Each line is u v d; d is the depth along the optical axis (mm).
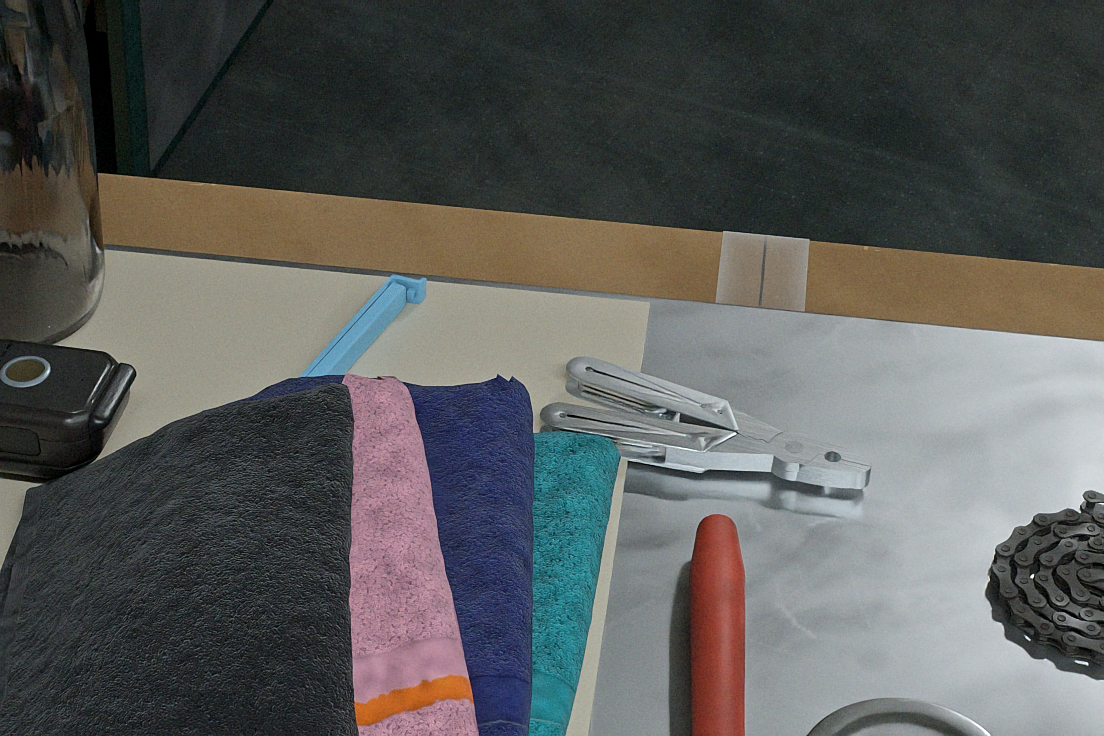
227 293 1249
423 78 3000
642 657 1078
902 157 2911
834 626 1096
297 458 1061
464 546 1067
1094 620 1094
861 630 1095
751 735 1047
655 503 1151
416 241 1497
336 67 3011
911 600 1109
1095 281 1491
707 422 1175
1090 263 2771
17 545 1092
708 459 1160
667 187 2851
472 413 1119
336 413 1073
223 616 1003
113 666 1001
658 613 1098
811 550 1131
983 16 3147
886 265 1496
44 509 1102
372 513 1052
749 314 1257
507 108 2958
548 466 1130
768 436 1167
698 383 1216
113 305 1239
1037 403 1213
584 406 1177
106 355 1138
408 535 1042
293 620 998
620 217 2805
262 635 996
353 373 1207
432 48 3049
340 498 1043
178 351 1214
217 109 2936
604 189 2844
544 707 1025
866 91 3011
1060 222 2826
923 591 1114
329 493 1044
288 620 999
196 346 1218
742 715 1032
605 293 1266
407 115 2940
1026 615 1095
